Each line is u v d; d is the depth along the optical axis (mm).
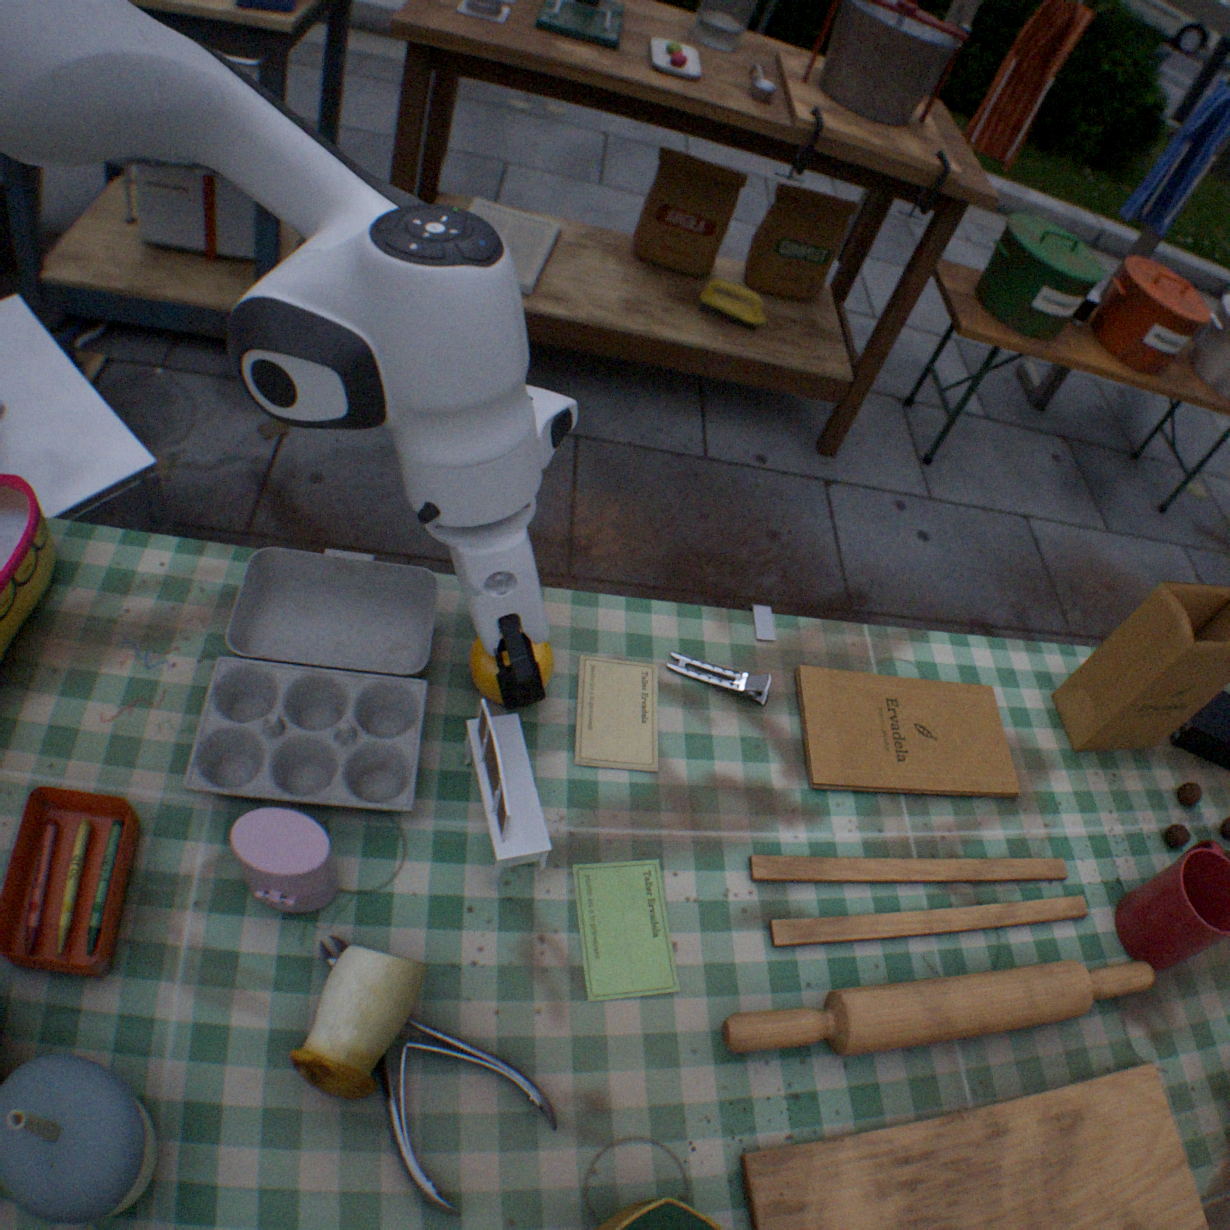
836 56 1571
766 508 2009
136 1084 386
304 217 501
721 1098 541
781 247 2053
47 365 826
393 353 434
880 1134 550
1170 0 1870
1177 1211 582
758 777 725
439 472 484
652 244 1985
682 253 2008
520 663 570
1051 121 4333
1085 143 4532
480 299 433
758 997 600
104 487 777
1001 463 2540
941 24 1585
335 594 659
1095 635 2201
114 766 495
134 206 1569
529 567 557
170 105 404
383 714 614
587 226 2031
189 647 575
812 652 840
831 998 592
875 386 2531
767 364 1981
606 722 696
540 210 2436
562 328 1798
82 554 573
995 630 2058
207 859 492
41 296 1374
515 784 569
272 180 479
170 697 545
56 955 404
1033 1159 576
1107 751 915
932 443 2460
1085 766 887
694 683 760
